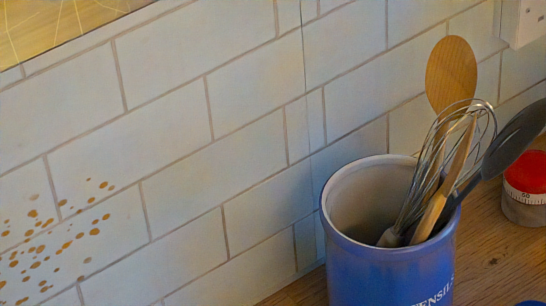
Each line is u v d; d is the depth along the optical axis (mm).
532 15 1217
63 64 944
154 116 1031
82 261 1070
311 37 1095
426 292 1119
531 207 1277
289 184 1186
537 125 989
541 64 1337
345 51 1132
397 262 1081
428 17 1179
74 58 947
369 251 1073
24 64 922
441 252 1098
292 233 1229
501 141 1021
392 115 1226
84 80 965
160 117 1035
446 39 1056
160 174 1072
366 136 1218
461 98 1078
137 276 1124
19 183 980
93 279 1091
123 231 1081
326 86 1142
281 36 1071
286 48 1083
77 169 1010
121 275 1110
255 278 1232
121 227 1077
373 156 1157
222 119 1082
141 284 1133
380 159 1158
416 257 1077
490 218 1313
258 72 1078
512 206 1291
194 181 1102
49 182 999
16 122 946
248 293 1238
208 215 1138
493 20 1241
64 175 1005
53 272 1056
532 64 1327
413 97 1231
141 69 994
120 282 1114
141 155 1045
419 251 1073
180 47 1007
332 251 1118
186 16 993
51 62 936
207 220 1141
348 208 1177
